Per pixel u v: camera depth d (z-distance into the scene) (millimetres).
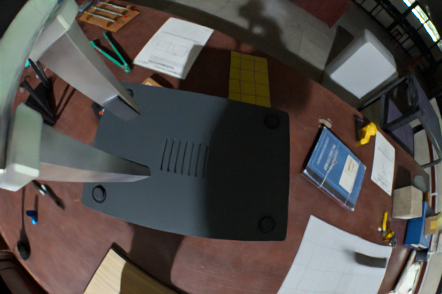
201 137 248
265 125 281
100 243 321
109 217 363
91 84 80
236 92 627
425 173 994
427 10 3380
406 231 702
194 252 411
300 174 599
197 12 1989
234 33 2025
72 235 288
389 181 758
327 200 598
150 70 554
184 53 618
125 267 312
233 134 262
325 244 532
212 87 608
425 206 662
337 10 2595
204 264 405
